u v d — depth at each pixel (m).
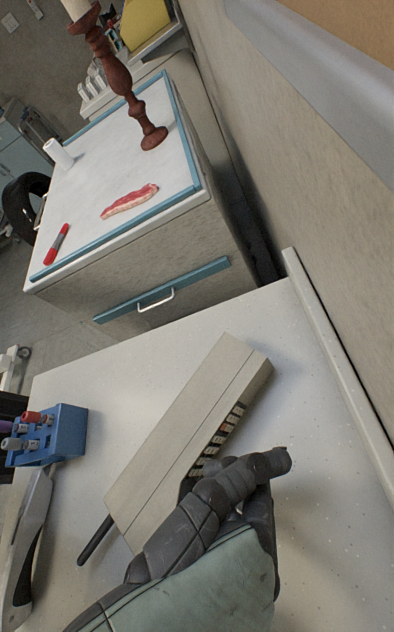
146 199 0.532
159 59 1.208
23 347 2.092
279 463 0.207
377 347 0.157
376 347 0.159
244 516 0.186
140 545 0.277
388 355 0.143
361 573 0.232
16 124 2.564
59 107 2.840
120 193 0.599
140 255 0.566
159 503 0.288
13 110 2.597
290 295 0.380
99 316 0.700
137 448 0.377
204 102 1.370
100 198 0.632
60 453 0.375
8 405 0.831
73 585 0.331
